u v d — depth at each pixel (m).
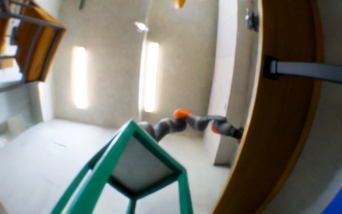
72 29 1.925
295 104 0.578
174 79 2.325
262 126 0.591
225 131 0.936
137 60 1.991
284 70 0.411
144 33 1.893
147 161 0.595
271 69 0.488
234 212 0.799
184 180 0.520
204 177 1.450
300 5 0.428
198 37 2.165
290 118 0.597
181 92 2.387
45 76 0.681
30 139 1.235
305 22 0.457
